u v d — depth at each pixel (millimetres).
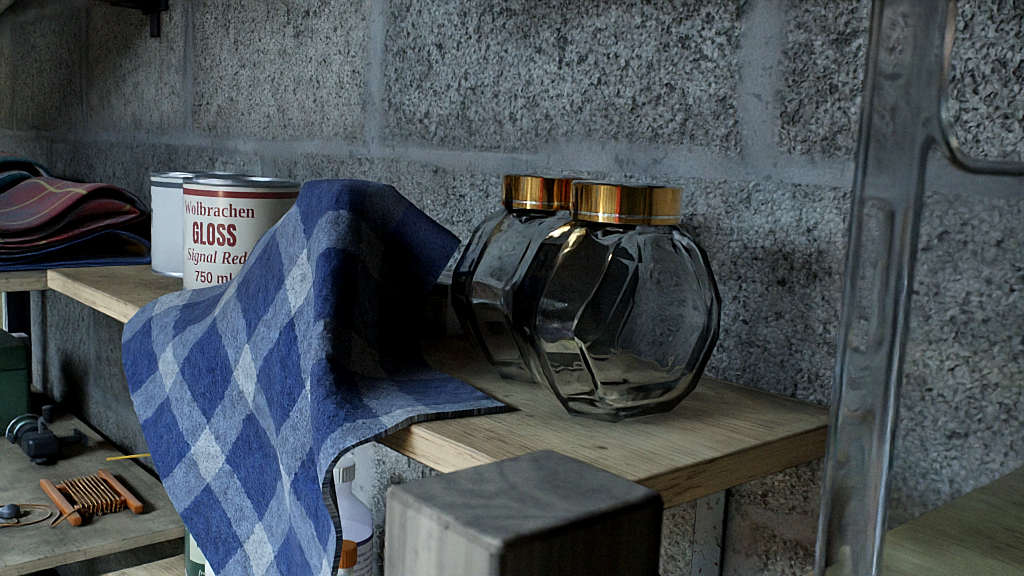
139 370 747
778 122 594
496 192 806
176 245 975
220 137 1212
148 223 1419
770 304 606
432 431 490
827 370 579
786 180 592
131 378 749
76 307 1723
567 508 176
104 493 1326
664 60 662
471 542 164
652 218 501
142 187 1429
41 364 1922
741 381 627
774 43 592
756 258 612
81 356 1719
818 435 533
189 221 871
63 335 1796
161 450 706
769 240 604
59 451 1497
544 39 752
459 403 529
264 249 656
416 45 883
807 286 585
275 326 618
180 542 1409
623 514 180
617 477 195
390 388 548
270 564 641
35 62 1817
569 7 729
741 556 637
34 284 1072
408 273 636
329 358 531
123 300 832
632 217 499
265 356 620
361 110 960
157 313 762
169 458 700
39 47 1791
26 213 1205
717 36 627
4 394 1549
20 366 1560
